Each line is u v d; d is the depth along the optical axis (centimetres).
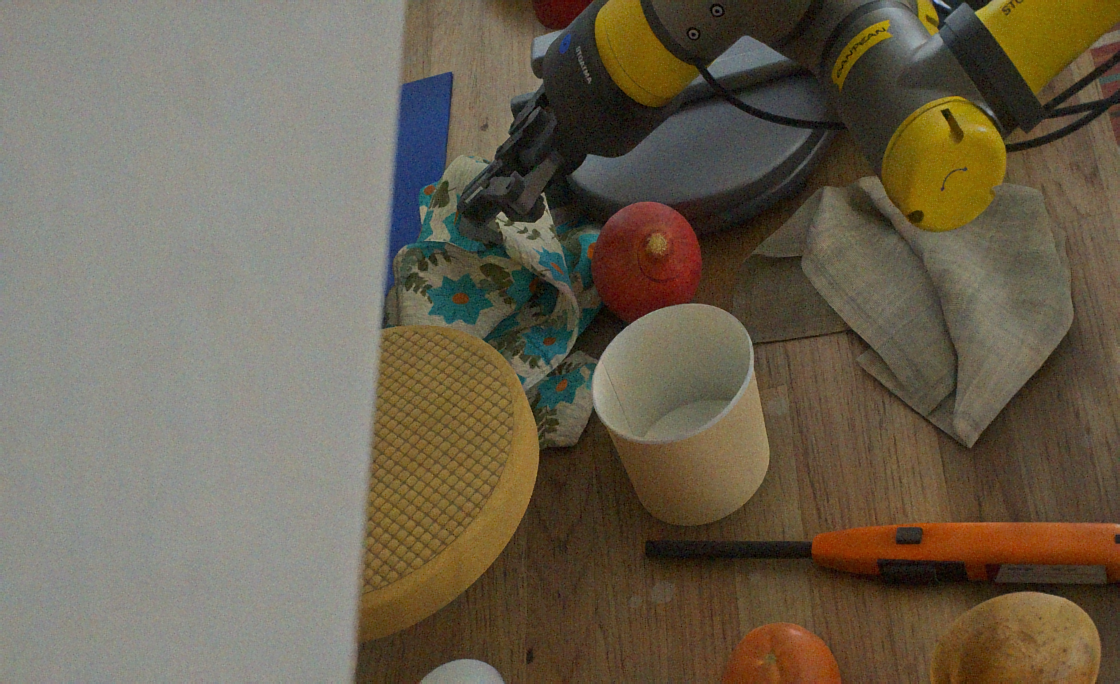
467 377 117.8
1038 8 105.0
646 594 116.5
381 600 109.0
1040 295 119.4
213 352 18.2
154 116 17.9
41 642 14.0
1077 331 119.6
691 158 133.1
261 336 19.5
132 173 17.2
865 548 111.5
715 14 111.2
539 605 118.4
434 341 120.9
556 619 117.3
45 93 15.8
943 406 118.6
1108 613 106.4
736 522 118.0
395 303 134.6
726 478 116.6
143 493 16.1
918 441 117.8
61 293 15.4
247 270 19.5
